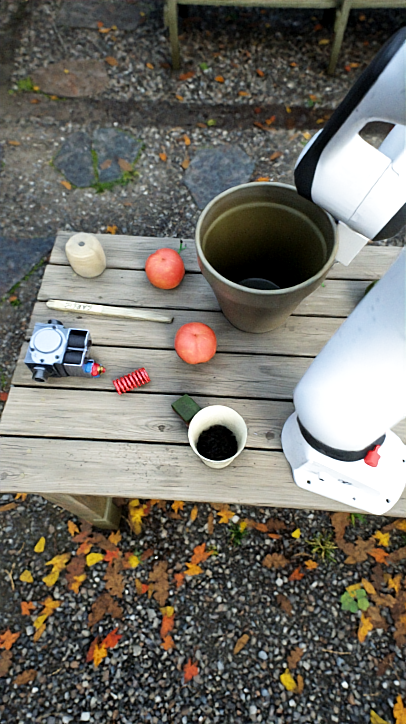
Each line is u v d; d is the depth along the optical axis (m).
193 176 2.293
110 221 2.161
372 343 0.409
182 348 0.827
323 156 0.593
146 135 2.441
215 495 0.766
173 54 2.611
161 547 1.494
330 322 0.929
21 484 0.775
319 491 0.761
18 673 1.352
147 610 1.413
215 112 2.524
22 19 2.871
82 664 1.358
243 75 2.659
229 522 1.530
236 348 0.900
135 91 2.591
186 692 1.325
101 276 0.981
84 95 2.566
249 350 0.898
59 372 0.836
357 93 0.487
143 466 0.788
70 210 2.190
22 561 1.478
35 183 2.267
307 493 0.769
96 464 0.790
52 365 0.801
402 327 0.377
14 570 1.465
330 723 1.301
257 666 1.351
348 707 1.311
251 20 2.908
